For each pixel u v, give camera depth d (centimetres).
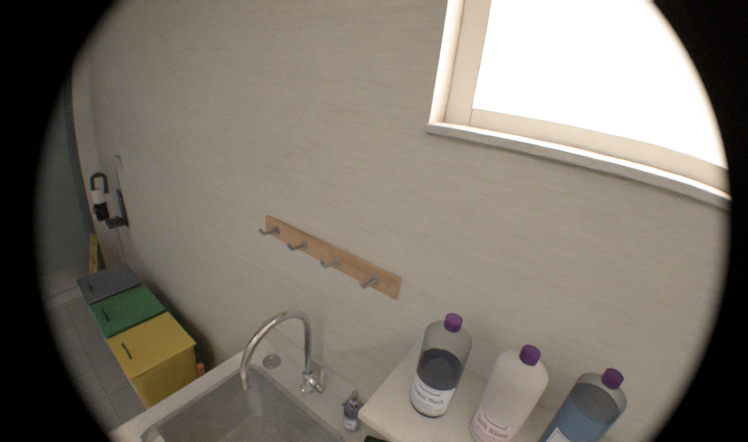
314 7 64.4
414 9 52.5
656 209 40.6
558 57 50.1
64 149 205.5
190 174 121.4
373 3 56.5
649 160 44.6
